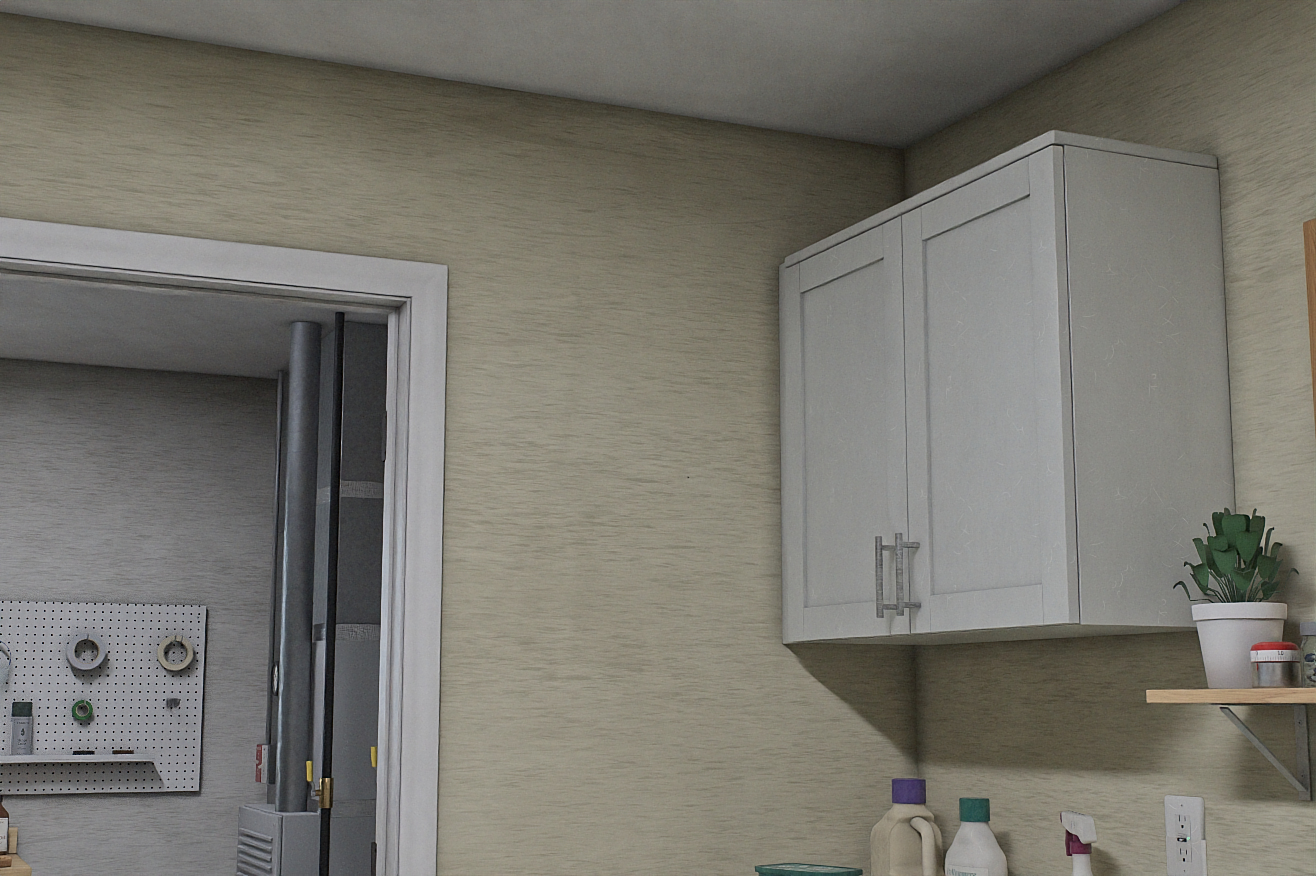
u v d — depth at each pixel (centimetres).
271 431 597.5
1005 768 307.8
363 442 506.2
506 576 304.2
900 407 288.5
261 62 298.7
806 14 282.9
